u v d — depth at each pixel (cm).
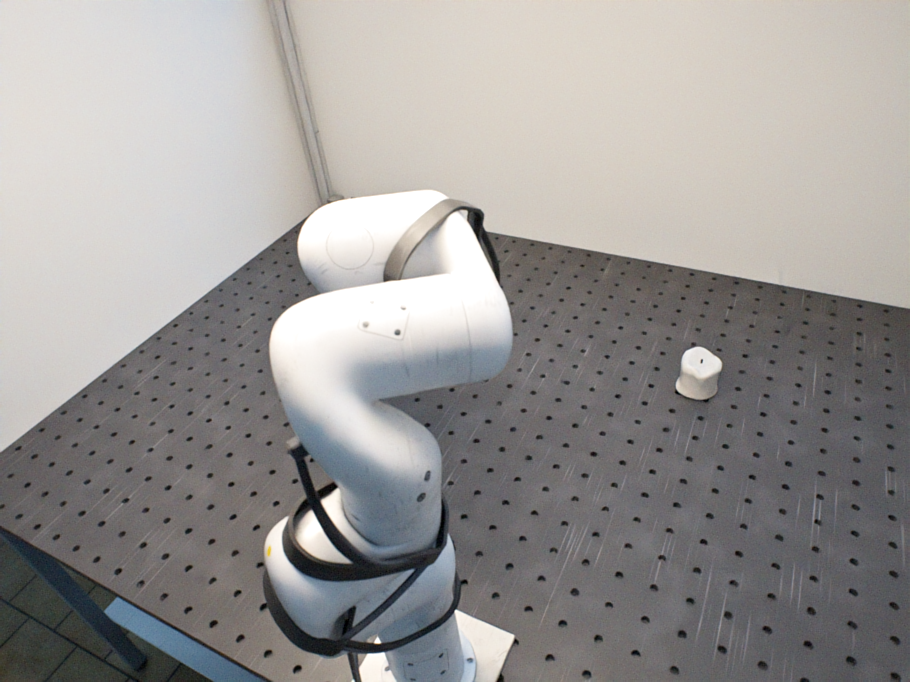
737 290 142.3
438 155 162.6
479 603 89.5
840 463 103.6
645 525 97.4
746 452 106.8
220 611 91.3
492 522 99.8
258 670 84.3
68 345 126.9
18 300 115.9
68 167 118.6
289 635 53.6
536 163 151.4
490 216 167.2
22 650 166.4
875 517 95.4
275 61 159.6
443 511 58.9
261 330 143.4
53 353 124.4
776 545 93.1
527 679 81.1
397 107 159.1
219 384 130.0
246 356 136.5
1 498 110.5
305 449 44.1
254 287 157.5
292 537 48.4
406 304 43.1
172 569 97.2
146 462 114.7
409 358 42.7
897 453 104.3
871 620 83.5
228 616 90.6
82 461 116.0
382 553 51.1
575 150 144.9
